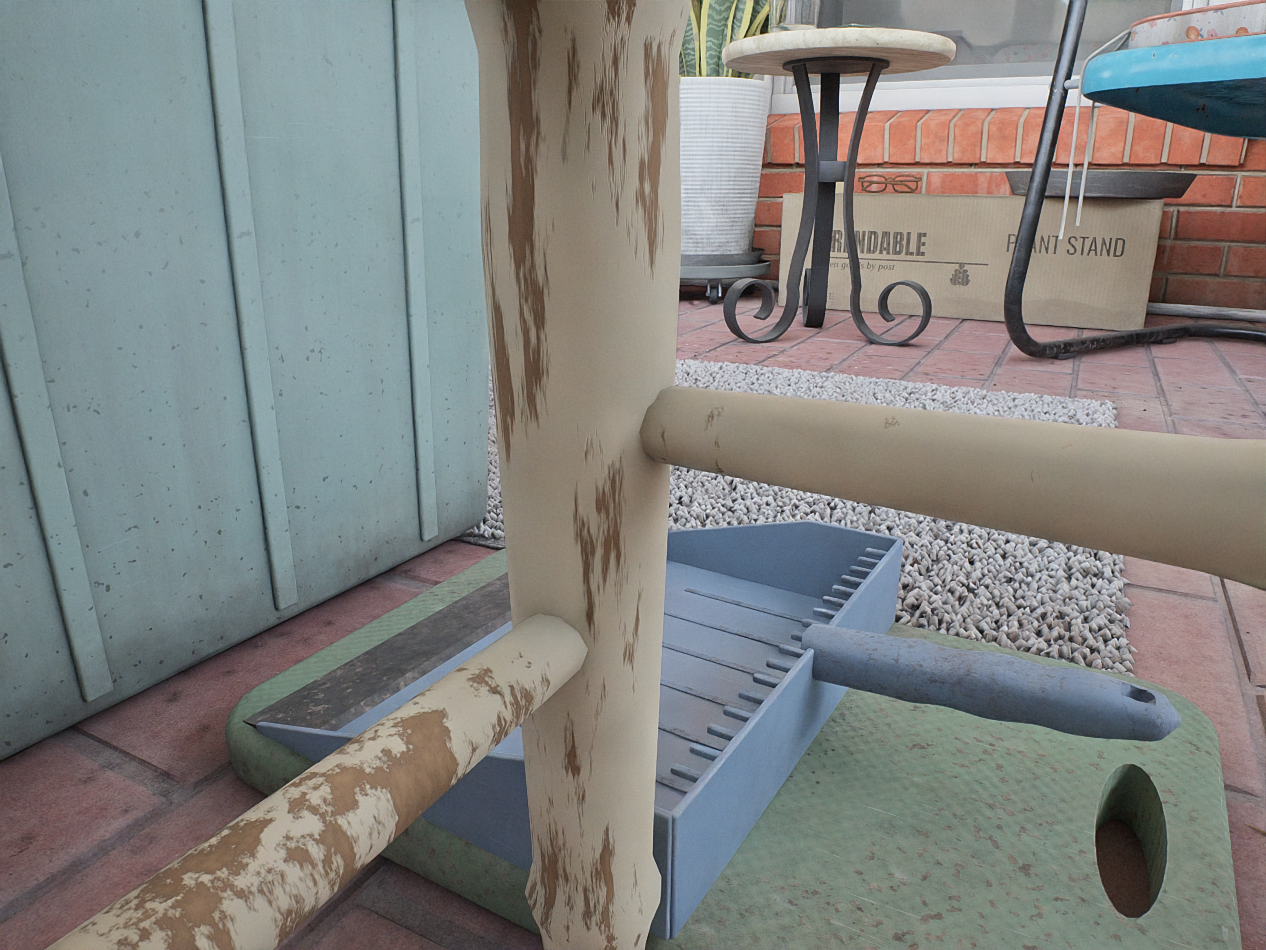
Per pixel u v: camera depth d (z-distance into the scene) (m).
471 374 0.584
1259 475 0.123
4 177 0.323
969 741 0.354
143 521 0.409
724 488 0.721
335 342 0.482
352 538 0.526
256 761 0.354
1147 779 0.331
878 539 0.445
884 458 0.151
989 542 0.604
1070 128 1.759
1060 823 0.306
